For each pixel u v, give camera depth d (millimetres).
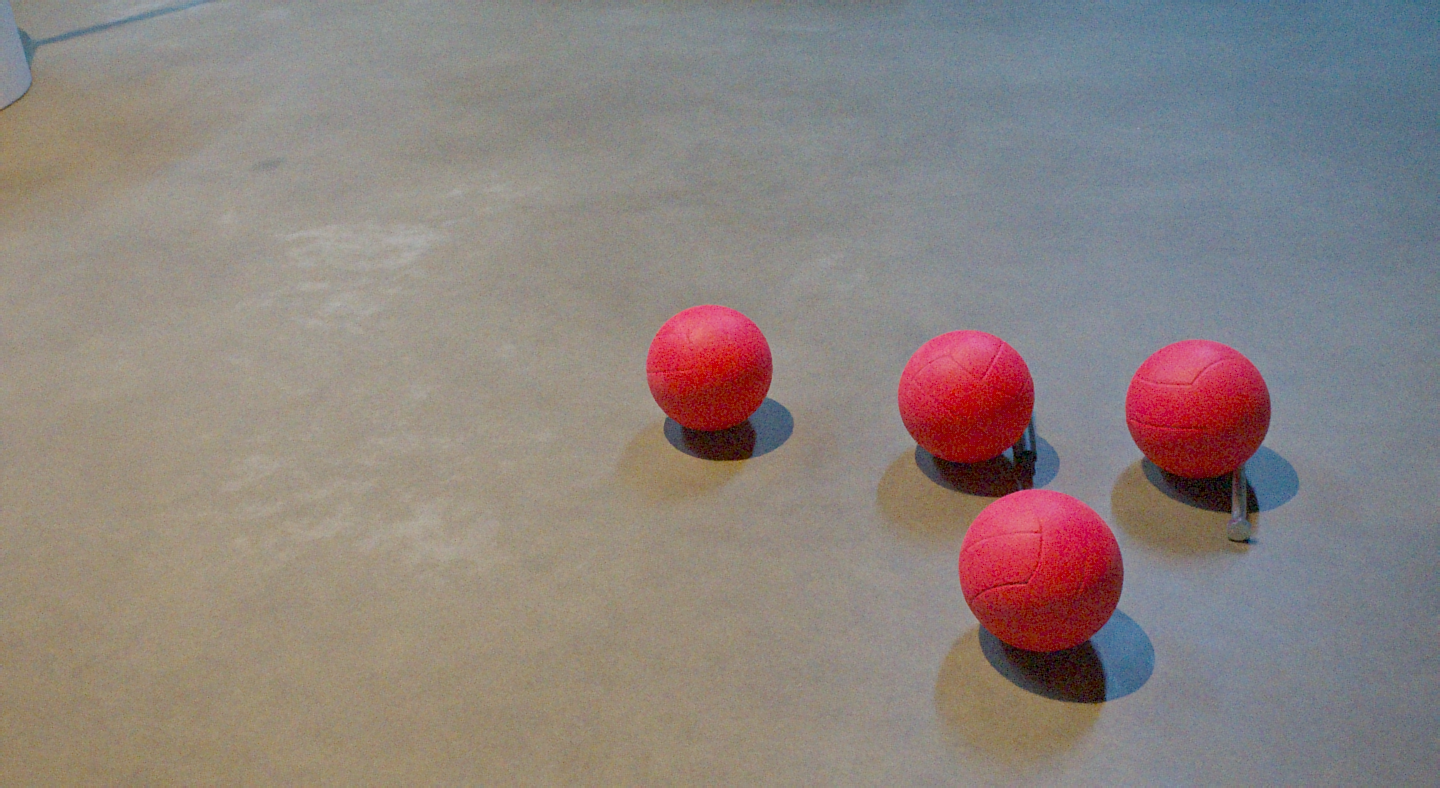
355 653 589
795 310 823
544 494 679
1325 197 907
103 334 856
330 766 534
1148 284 822
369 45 1338
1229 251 851
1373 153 963
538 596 613
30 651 604
